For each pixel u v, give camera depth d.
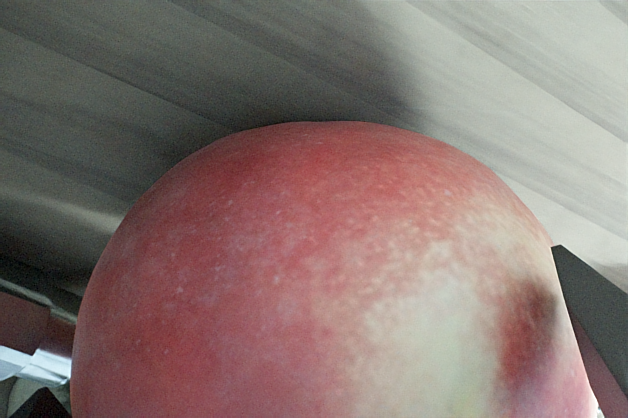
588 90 0.185
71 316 0.213
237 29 0.165
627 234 0.227
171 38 0.165
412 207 0.146
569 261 0.142
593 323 0.125
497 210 0.156
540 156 0.200
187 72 0.172
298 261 0.138
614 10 0.168
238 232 0.141
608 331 0.122
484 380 0.139
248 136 0.159
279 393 0.133
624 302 0.127
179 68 0.171
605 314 0.126
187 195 0.148
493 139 0.195
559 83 0.182
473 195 0.155
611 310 0.127
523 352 0.144
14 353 0.202
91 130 0.183
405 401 0.134
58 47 0.165
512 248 0.151
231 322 0.135
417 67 0.176
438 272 0.141
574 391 0.151
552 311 0.151
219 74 0.173
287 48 0.169
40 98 0.174
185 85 0.175
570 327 0.154
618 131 0.196
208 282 0.138
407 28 0.168
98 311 0.146
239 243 0.140
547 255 0.159
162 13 0.160
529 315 0.147
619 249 0.232
